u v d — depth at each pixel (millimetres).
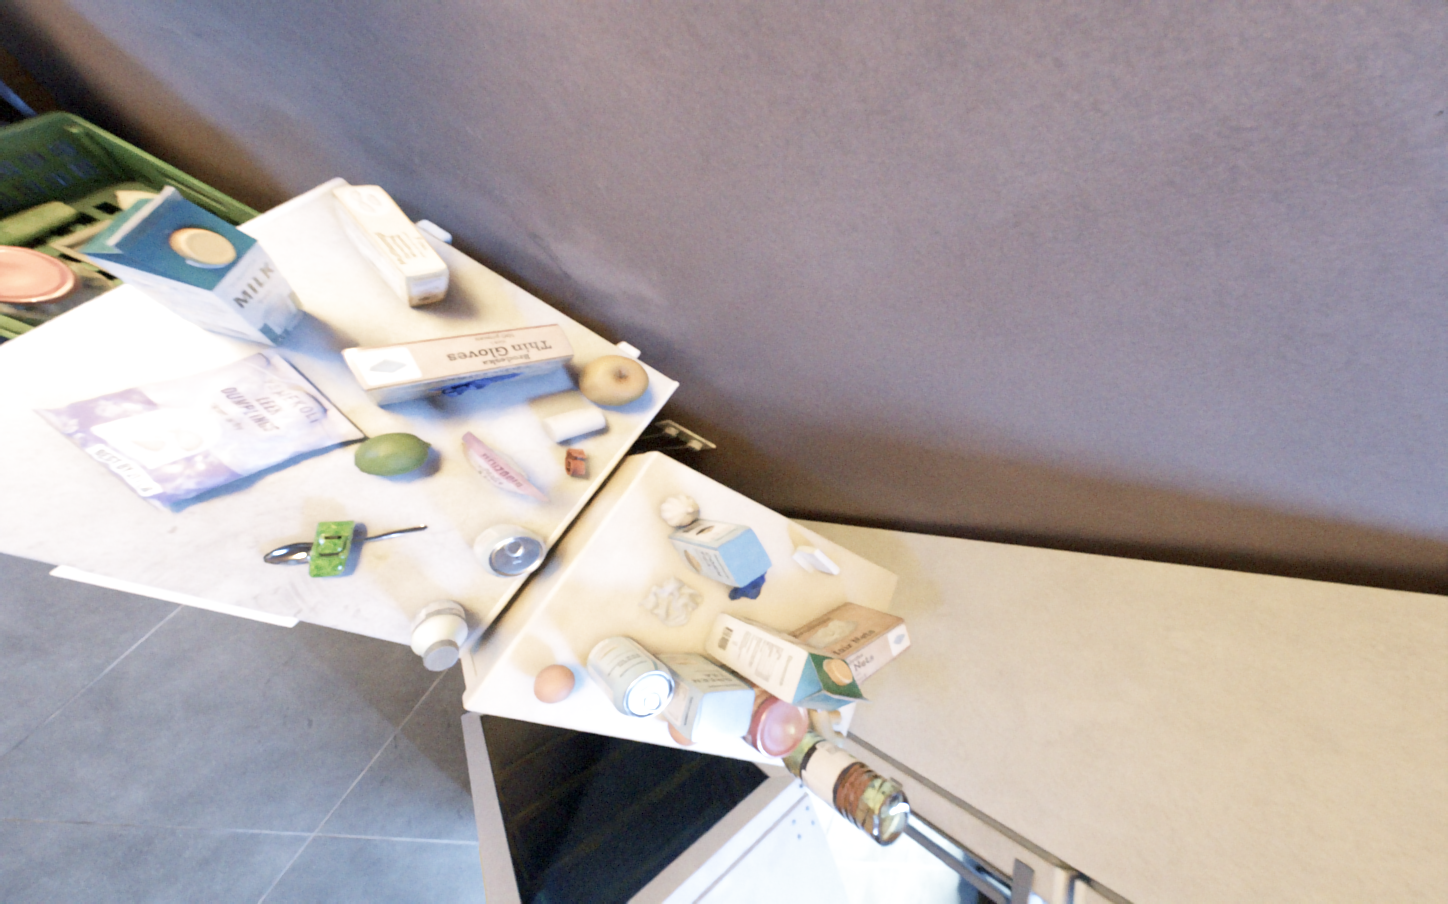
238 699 986
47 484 392
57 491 394
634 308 700
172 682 939
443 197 608
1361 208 276
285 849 986
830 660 499
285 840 988
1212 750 613
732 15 299
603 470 670
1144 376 461
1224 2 222
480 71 407
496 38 373
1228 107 256
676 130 392
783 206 426
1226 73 244
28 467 388
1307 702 588
